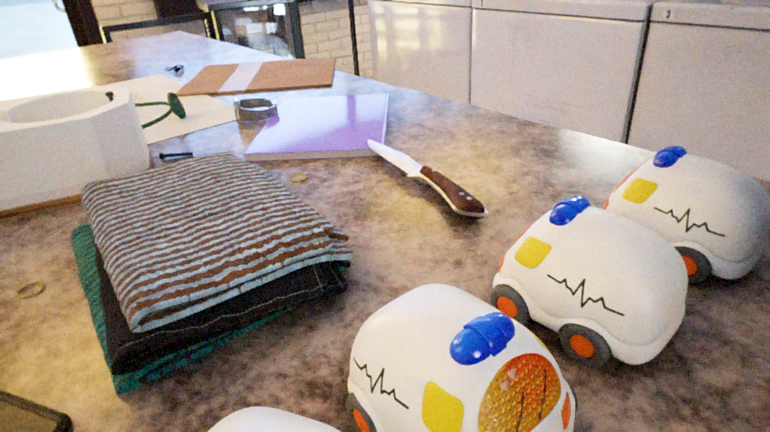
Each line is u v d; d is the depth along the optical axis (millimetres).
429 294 251
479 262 392
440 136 635
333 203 493
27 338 345
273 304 328
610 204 386
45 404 293
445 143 613
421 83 2267
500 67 1881
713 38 1331
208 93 875
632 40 1479
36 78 1084
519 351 218
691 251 341
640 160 537
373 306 353
